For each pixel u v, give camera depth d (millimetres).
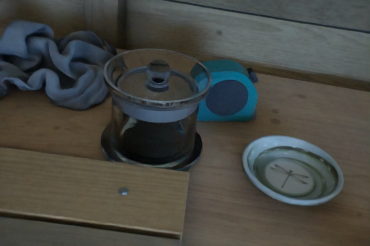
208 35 641
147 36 656
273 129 495
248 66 661
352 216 397
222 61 473
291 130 498
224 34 636
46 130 445
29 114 463
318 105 551
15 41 504
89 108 486
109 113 482
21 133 436
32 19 668
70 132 447
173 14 630
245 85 464
